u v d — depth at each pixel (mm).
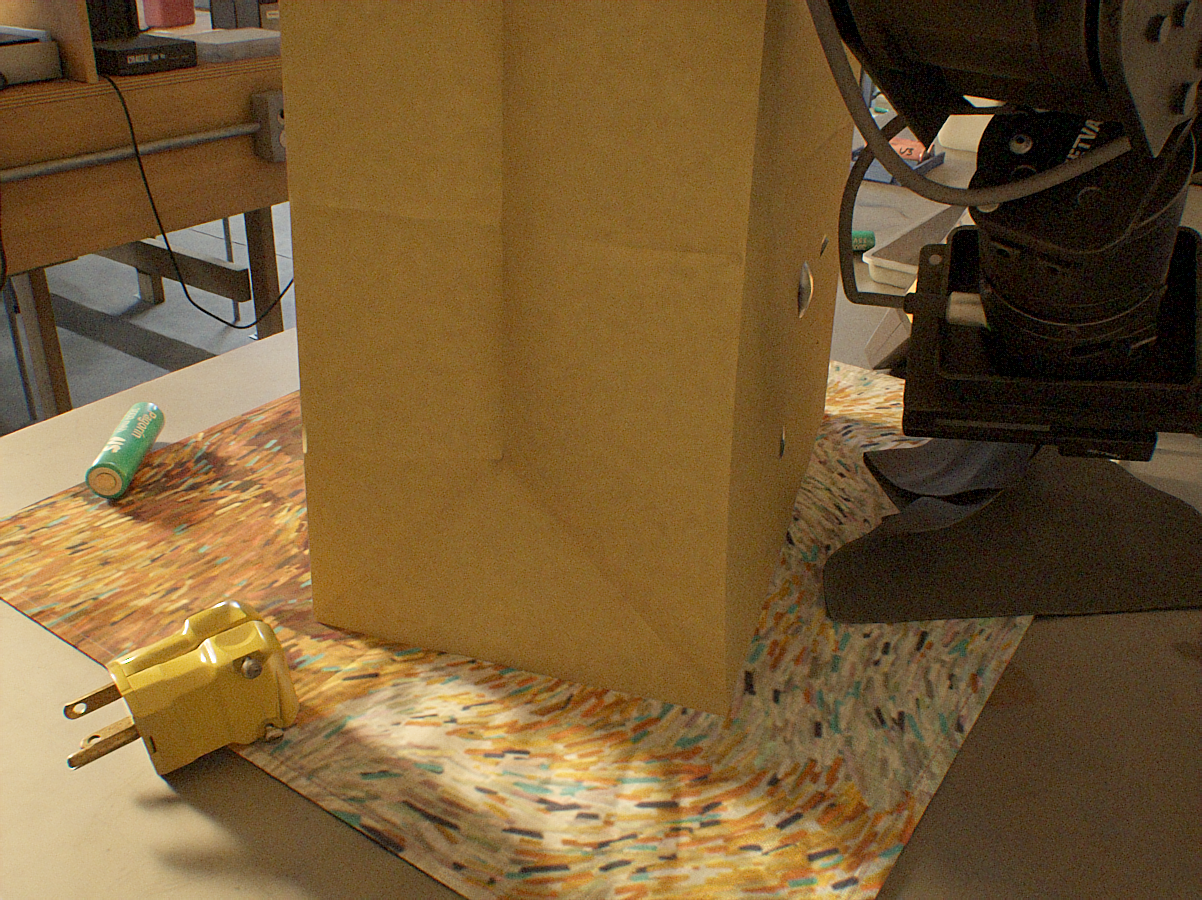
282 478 510
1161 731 377
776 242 390
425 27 305
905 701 386
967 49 248
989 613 432
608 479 339
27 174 1592
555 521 369
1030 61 240
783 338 409
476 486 374
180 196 1847
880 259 786
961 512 450
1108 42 222
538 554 373
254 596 427
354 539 391
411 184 328
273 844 320
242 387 601
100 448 533
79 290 3302
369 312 350
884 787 348
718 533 344
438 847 320
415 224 334
